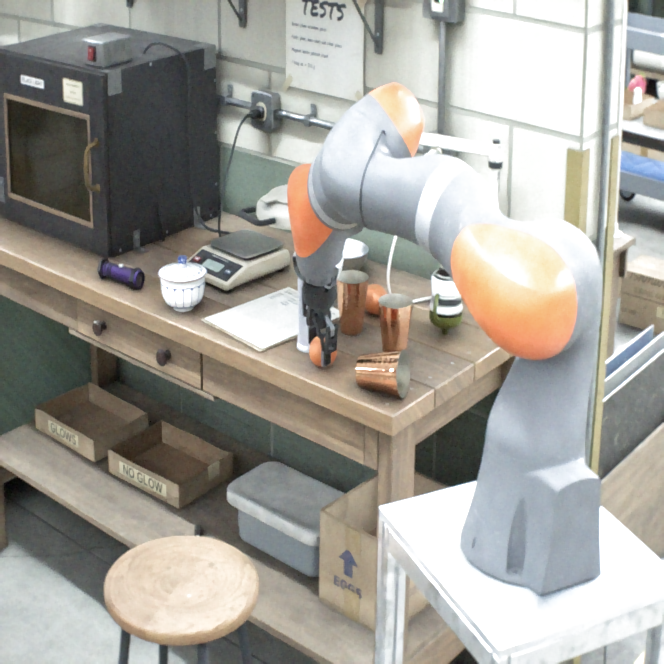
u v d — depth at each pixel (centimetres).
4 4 436.6
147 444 383.3
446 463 337.6
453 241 203.6
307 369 281.7
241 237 337.3
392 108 221.5
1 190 371.9
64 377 427.9
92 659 352.1
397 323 281.3
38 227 362.3
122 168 340.7
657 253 637.6
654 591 198.8
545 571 197.6
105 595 255.7
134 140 342.2
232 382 298.4
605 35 290.8
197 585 258.1
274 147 359.2
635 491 362.8
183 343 303.5
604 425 343.5
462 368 281.6
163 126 349.6
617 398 347.3
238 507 334.1
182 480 368.0
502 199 308.9
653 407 370.0
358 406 268.0
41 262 341.2
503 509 203.0
